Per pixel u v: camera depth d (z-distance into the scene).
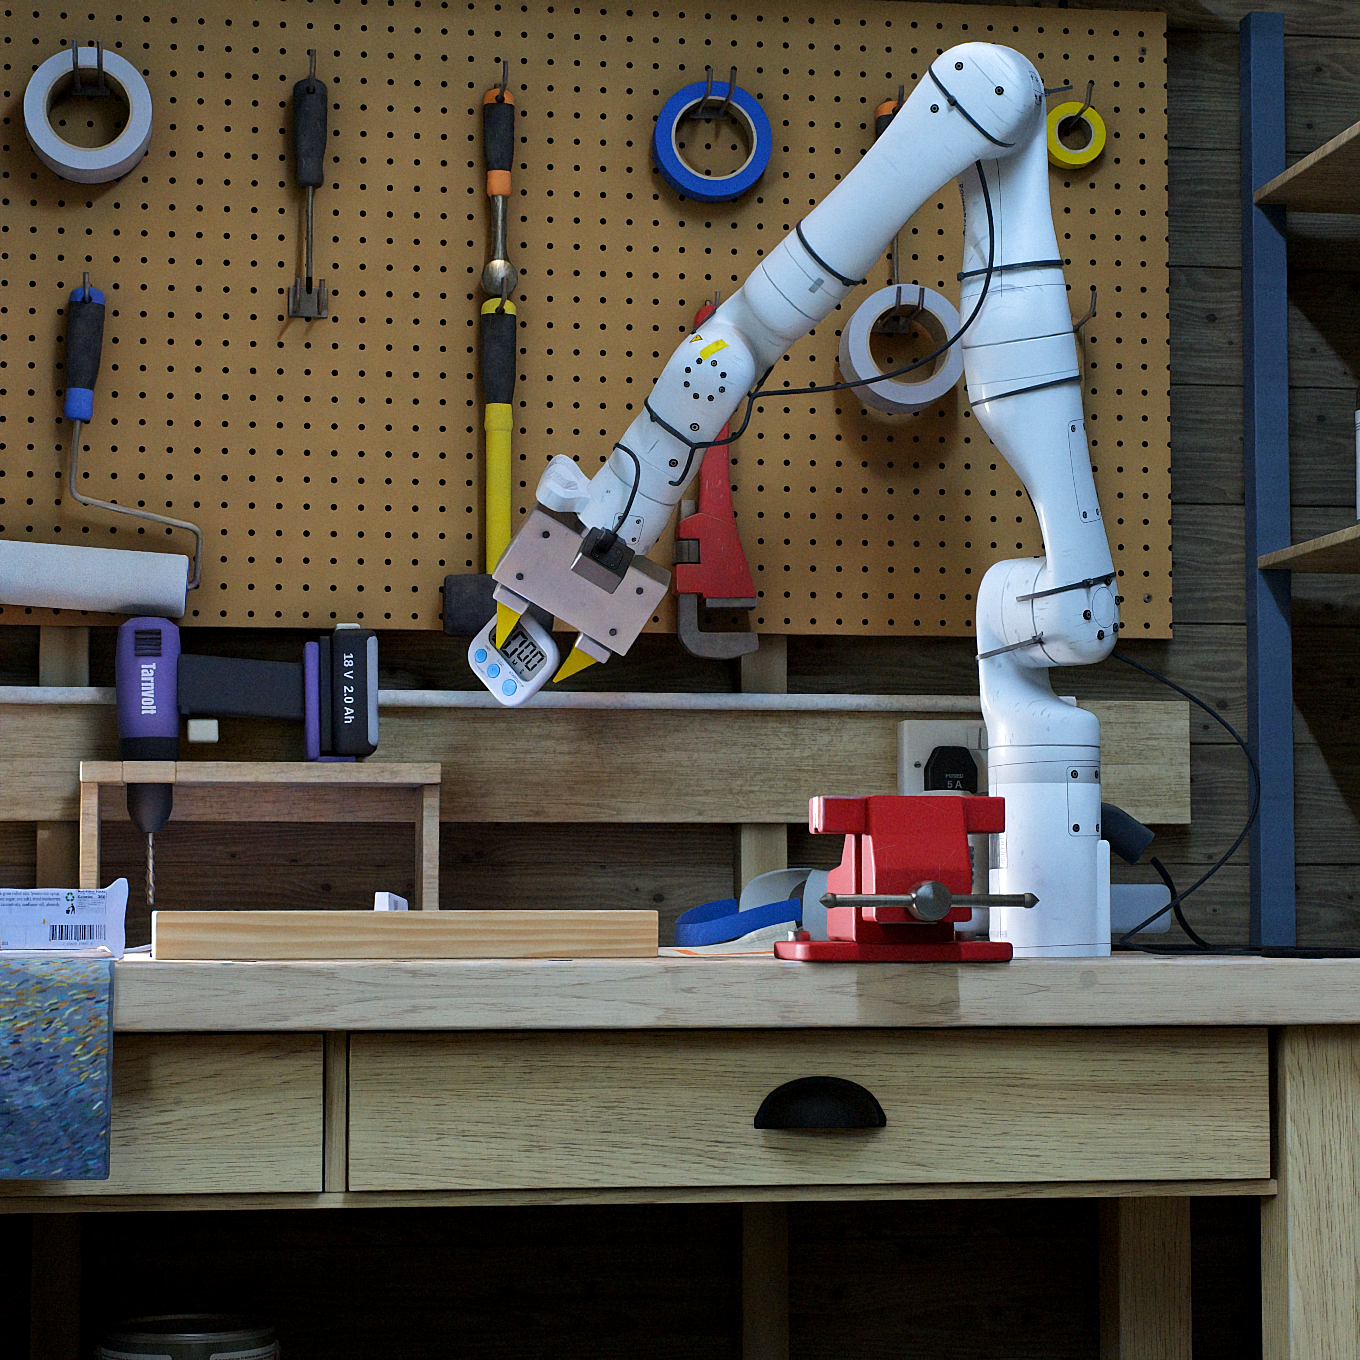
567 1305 3.025
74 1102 2.312
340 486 2.977
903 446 3.061
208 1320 2.784
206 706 2.877
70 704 2.937
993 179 2.604
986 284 2.555
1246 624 3.118
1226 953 2.611
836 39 3.079
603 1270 3.033
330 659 2.884
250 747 2.959
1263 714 3.080
